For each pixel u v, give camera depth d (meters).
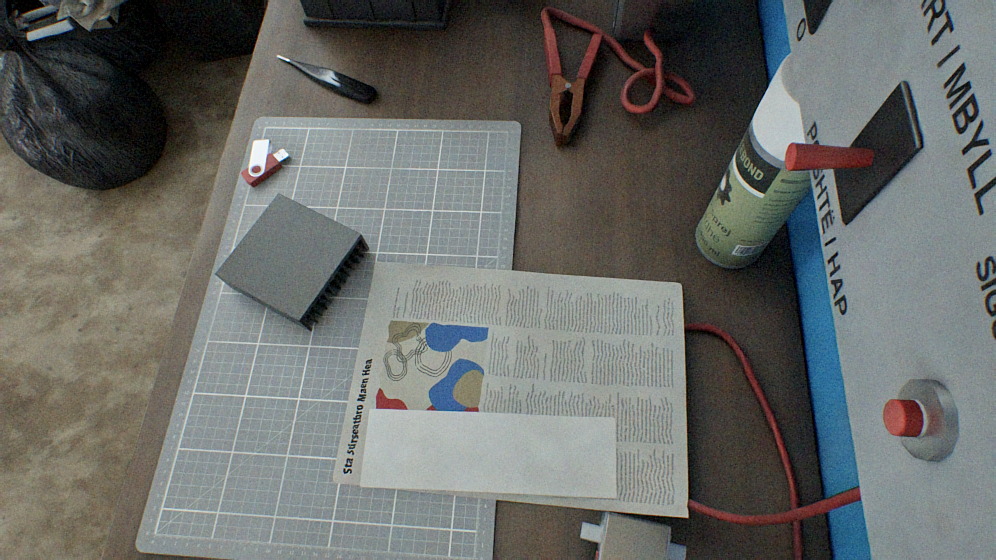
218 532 0.496
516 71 0.674
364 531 0.489
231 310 0.575
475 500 0.494
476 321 0.555
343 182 0.625
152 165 1.690
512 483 0.497
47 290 1.572
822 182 0.272
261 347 0.558
